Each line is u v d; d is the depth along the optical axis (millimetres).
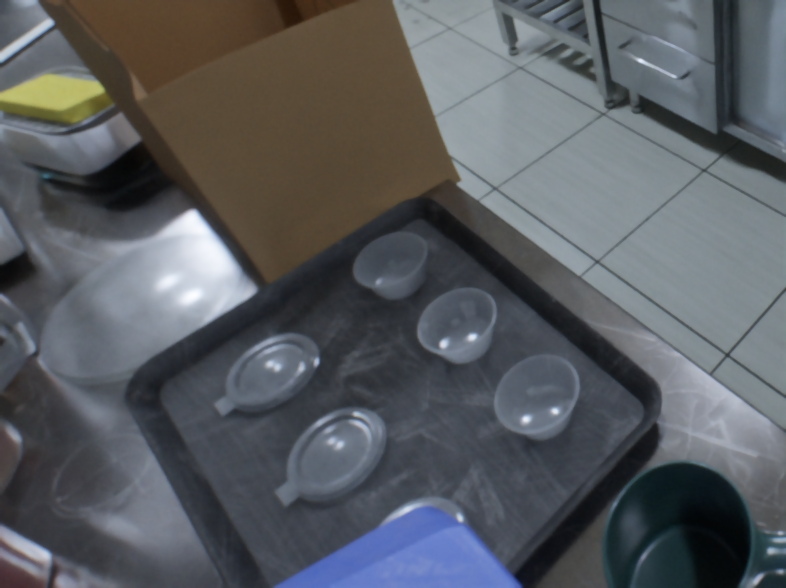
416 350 569
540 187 1842
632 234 1711
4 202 713
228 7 721
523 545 455
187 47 705
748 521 378
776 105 1657
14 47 929
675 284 1592
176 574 449
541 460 499
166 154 703
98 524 473
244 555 449
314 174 616
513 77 2228
